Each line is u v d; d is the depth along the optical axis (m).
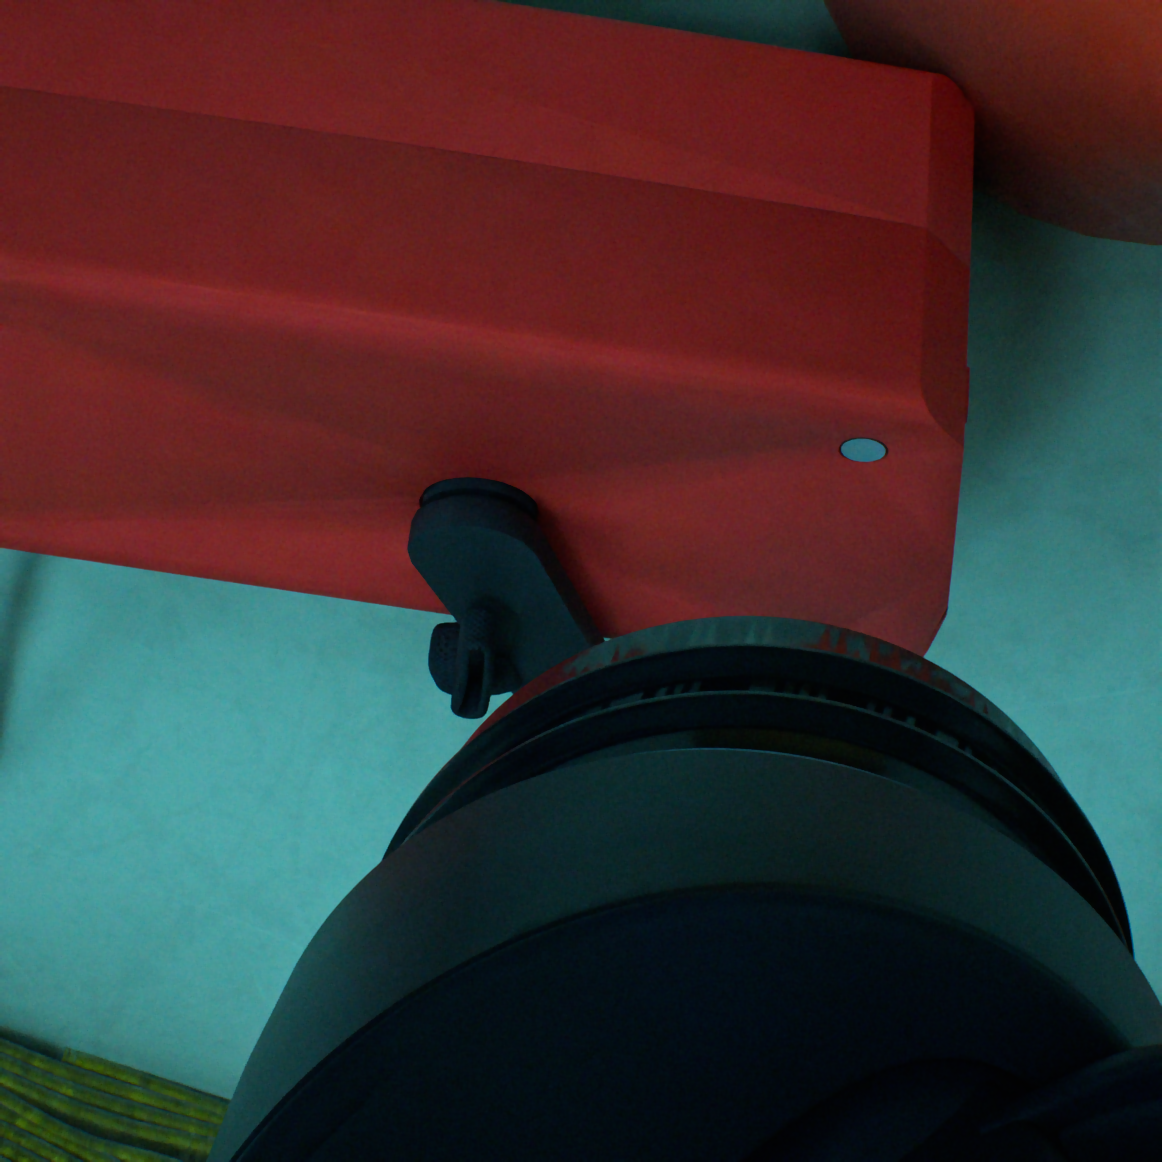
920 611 0.378
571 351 0.335
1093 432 0.425
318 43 0.349
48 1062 0.505
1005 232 0.406
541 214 0.342
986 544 0.438
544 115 0.348
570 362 0.335
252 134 0.342
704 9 0.388
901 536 0.362
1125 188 0.360
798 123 0.352
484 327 0.334
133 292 0.332
